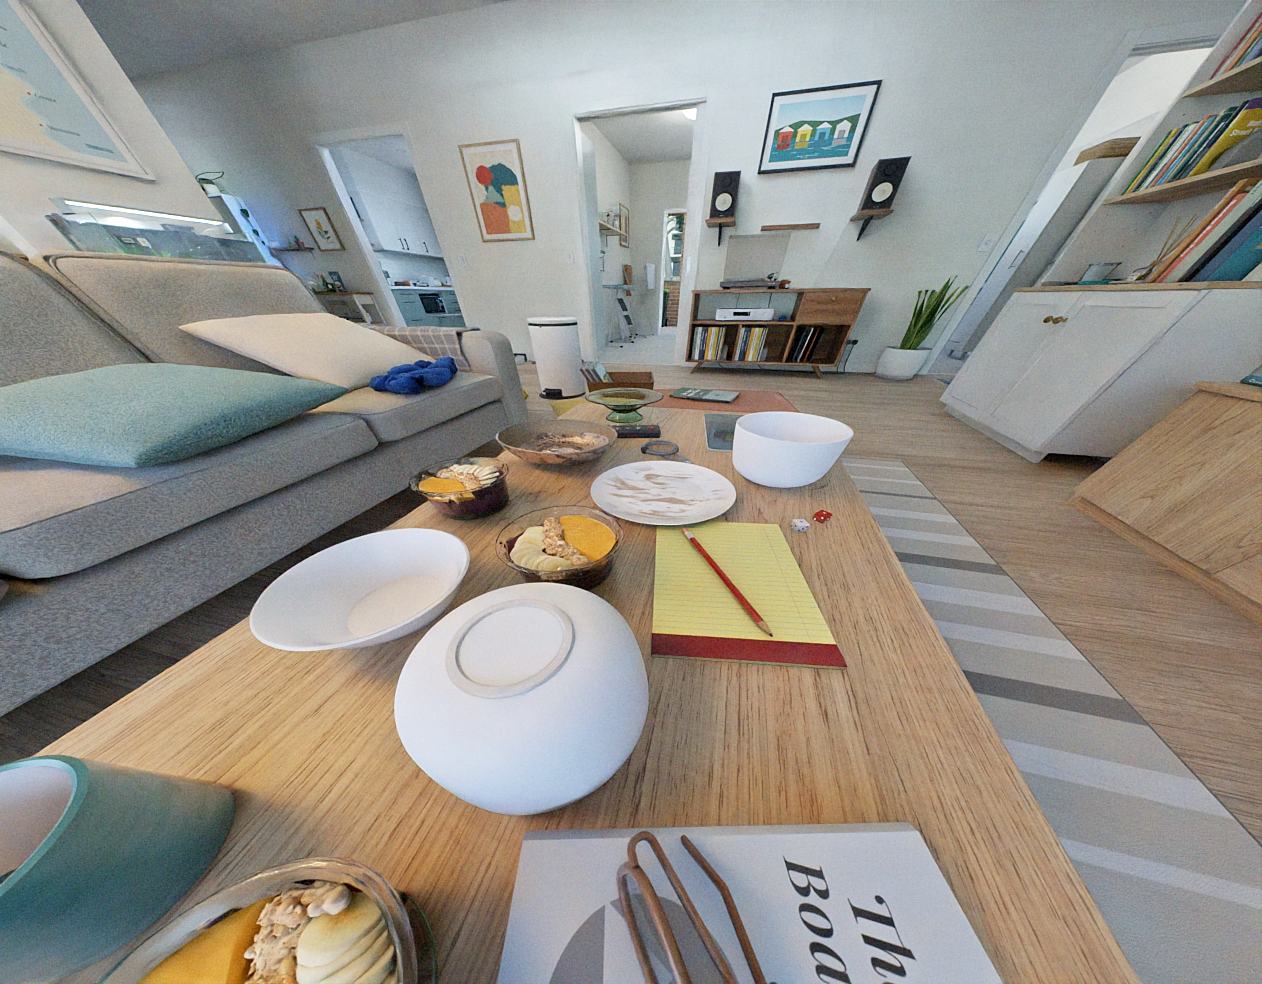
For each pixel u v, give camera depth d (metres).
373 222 4.623
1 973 0.123
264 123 2.836
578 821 0.192
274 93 2.685
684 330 3.210
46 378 0.597
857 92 2.045
